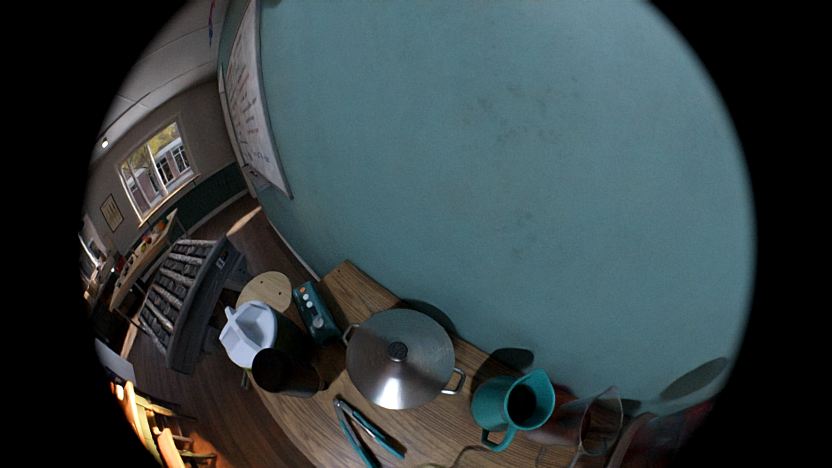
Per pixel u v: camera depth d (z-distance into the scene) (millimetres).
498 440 246
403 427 283
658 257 88
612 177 100
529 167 150
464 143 176
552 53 71
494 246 231
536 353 297
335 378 353
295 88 269
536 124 122
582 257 158
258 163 822
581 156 112
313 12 119
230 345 202
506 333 320
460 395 337
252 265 1631
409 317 322
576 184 128
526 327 276
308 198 553
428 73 144
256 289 654
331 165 353
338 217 476
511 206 186
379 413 304
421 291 424
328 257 805
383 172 275
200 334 511
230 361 883
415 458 228
